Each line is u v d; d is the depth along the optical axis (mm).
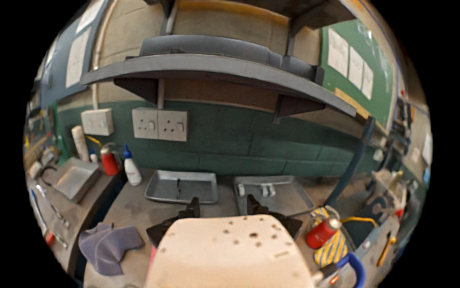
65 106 260
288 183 538
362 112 316
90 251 95
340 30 222
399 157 758
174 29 265
